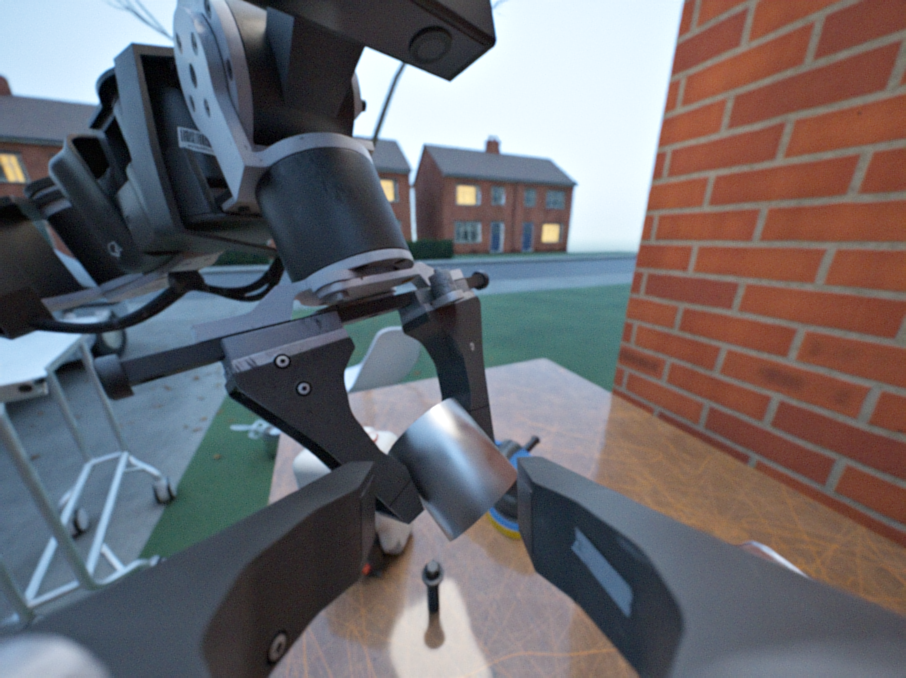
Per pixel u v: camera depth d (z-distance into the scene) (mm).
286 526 67
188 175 157
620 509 72
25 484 772
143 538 1315
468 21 119
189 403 2382
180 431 2039
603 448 677
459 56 135
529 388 945
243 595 55
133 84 141
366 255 124
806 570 429
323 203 121
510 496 484
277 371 105
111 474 1670
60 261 222
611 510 71
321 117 138
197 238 164
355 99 146
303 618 70
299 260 124
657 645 53
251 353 104
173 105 157
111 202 181
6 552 1257
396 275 134
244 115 120
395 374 1695
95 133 183
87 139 178
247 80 115
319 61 118
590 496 78
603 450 671
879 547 461
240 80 114
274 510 74
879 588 407
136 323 214
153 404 2367
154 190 150
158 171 146
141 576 53
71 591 877
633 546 60
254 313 112
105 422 2138
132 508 1461
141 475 1663
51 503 813
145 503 1488
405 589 406
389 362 1602
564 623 371
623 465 627
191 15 110
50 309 221
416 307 160
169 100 156
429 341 175
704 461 638
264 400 101
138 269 208
